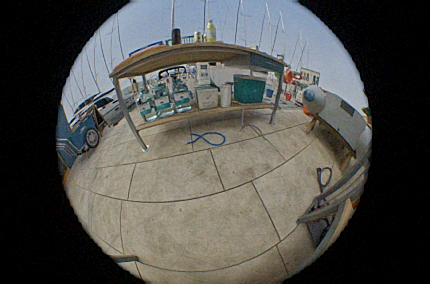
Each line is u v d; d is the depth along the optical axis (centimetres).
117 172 53.0
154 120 77.6
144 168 62.0
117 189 39.7
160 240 21.8
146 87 88.2
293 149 71.5
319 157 55.3
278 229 24.4
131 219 25.9
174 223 33.0
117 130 124.5
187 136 95.0
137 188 46.6
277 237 20.3
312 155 60.2
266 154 71.0
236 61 71.6
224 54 65.7
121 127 132.7
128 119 54.8
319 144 70.3
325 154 55.2
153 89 427.4
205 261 14.9
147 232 23.3
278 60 52.8
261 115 130.5
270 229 26.2
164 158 71.8
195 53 56.7
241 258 15.2
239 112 138.4
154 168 63.1
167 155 74.6
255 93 94.3
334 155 47.6
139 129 67.2
